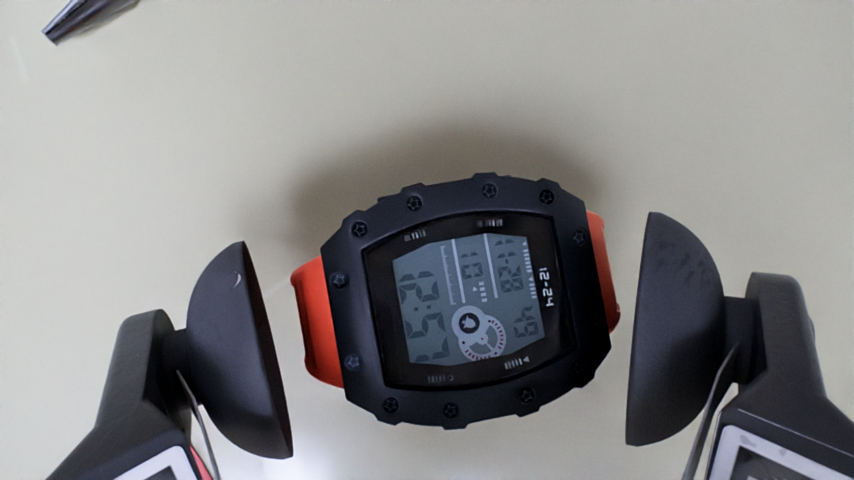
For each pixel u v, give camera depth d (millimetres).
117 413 83
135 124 168
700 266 94
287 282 168
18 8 167
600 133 177
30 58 166
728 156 179
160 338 105
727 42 181
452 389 105
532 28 177
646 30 179
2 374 162
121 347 97
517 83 176
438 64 174
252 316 94
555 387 105
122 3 161
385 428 168
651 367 88
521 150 175
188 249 167
